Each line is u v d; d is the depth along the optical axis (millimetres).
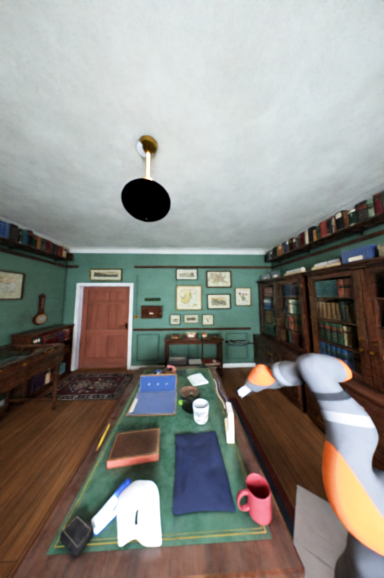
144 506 528
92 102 764
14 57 619
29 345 1928
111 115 819
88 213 1789
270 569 441
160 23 543
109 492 615
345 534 560
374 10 519
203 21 539
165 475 673
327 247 1983
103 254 3094
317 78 682
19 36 569
